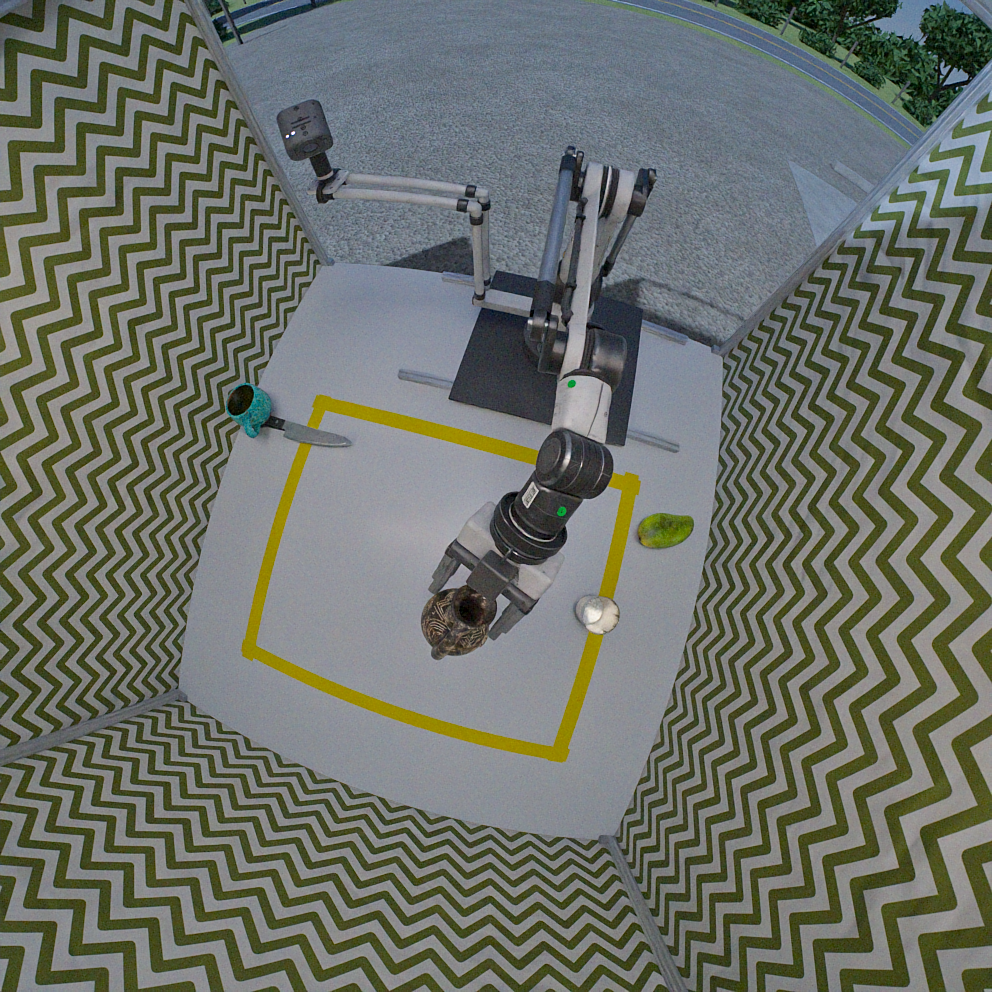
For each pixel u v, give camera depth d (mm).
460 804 625
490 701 673
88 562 401
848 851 165
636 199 316
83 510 383
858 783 202
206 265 502
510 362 776
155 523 562
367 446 767
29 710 250
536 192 1875
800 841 225
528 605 329
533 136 2034
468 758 648
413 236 1786
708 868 325
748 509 609
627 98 2276
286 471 756
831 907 138
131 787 321
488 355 779
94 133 177
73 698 346
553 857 533
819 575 387
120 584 479
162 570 595
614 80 2385
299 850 391
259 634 688
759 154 2183
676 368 812
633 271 1752
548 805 625
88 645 396
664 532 678
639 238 1809
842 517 367
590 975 245
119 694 461
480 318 798
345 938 254
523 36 2722
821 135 2545
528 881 454
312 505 743
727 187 1993
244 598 702
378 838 492
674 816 467
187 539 666
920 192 196
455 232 1791
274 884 301
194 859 272
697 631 666
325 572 717
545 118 2109
